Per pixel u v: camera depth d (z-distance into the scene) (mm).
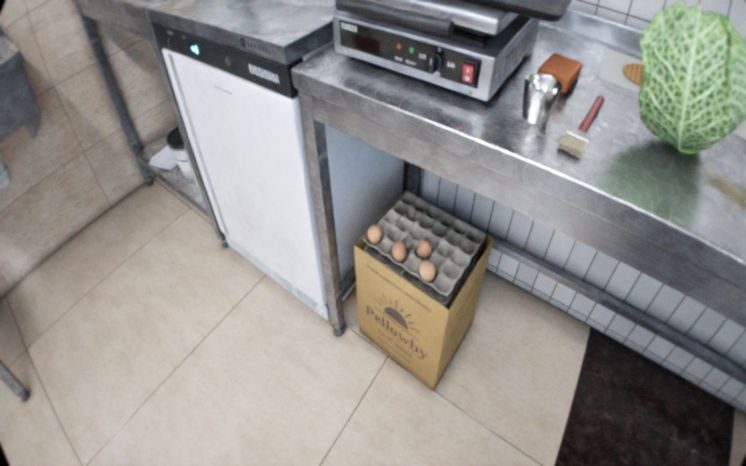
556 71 661
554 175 532
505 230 1389
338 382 1243
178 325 1385
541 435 1114
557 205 561
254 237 1350
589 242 557
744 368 1017
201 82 1023
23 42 1236
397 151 709
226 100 989
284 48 745
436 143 634
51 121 1453
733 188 504
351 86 703
